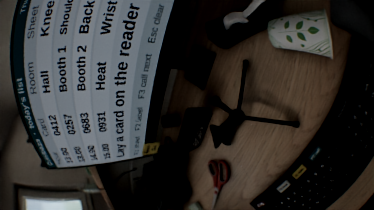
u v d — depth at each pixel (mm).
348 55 82
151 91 267
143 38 200
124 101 245
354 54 64
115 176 617
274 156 219
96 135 244
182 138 375
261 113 245
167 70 262
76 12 114
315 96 152
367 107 52
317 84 147
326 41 86
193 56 396
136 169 624
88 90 192
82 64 164
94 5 125
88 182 729
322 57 130
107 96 219
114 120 253
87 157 254
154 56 230
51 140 178
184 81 456
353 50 64
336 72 111
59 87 155
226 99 319
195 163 431
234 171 302
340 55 97
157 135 622
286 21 132
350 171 68
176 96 503
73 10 109
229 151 316
